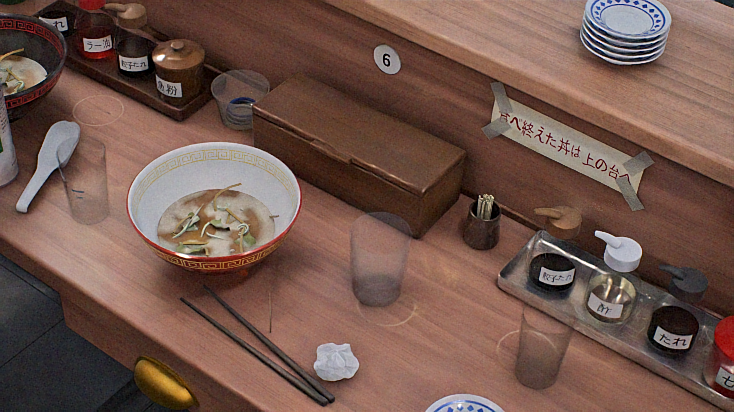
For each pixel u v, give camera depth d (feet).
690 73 4.372
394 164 4.638
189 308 4.375
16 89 5.097
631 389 4.186
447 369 4.216
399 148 4.715
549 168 4.569
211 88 5.285
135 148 5.054
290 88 4.980
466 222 4.671
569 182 4.544
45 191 4.820
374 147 4.712
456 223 4.797
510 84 4.391
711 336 4.374
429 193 4.588
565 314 4.367
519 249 4.700
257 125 4.926
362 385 4.142
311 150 4.800
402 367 4.213
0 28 5.291
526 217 4.786
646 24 4.358
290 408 4.051
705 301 4.441
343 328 4.339
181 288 4.450
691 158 4.058
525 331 4.371
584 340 4.352
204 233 4.503
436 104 4.764
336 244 4.670
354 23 4.802
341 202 4.858
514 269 4.591
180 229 4.513
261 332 4.304
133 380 7.486
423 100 4.798
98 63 5.478
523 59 4.384
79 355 7.617
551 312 4.409
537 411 4.093
